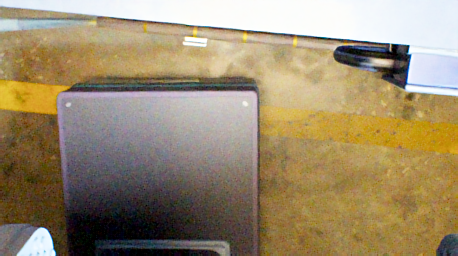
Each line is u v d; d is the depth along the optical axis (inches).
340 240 52.38
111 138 41.03
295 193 51.55
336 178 51.10
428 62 11.00
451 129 49.73
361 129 50.01
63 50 49.46
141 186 41.74
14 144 51.48
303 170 51.05
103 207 42.20
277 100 49.75
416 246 52.24
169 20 9.84
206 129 40.63
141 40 49.04
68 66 49.75
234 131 40.59
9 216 53.02
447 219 51.57
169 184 41.63
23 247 4.80
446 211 51.41
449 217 51.53
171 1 9.77
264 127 50.28
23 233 5.03
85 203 42.18
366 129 50.00
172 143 40.95
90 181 41.80
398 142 50.15
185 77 49.60
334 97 49.52
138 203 42.04
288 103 49.78
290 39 29.07
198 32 29.16
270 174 51.24
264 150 50.78
